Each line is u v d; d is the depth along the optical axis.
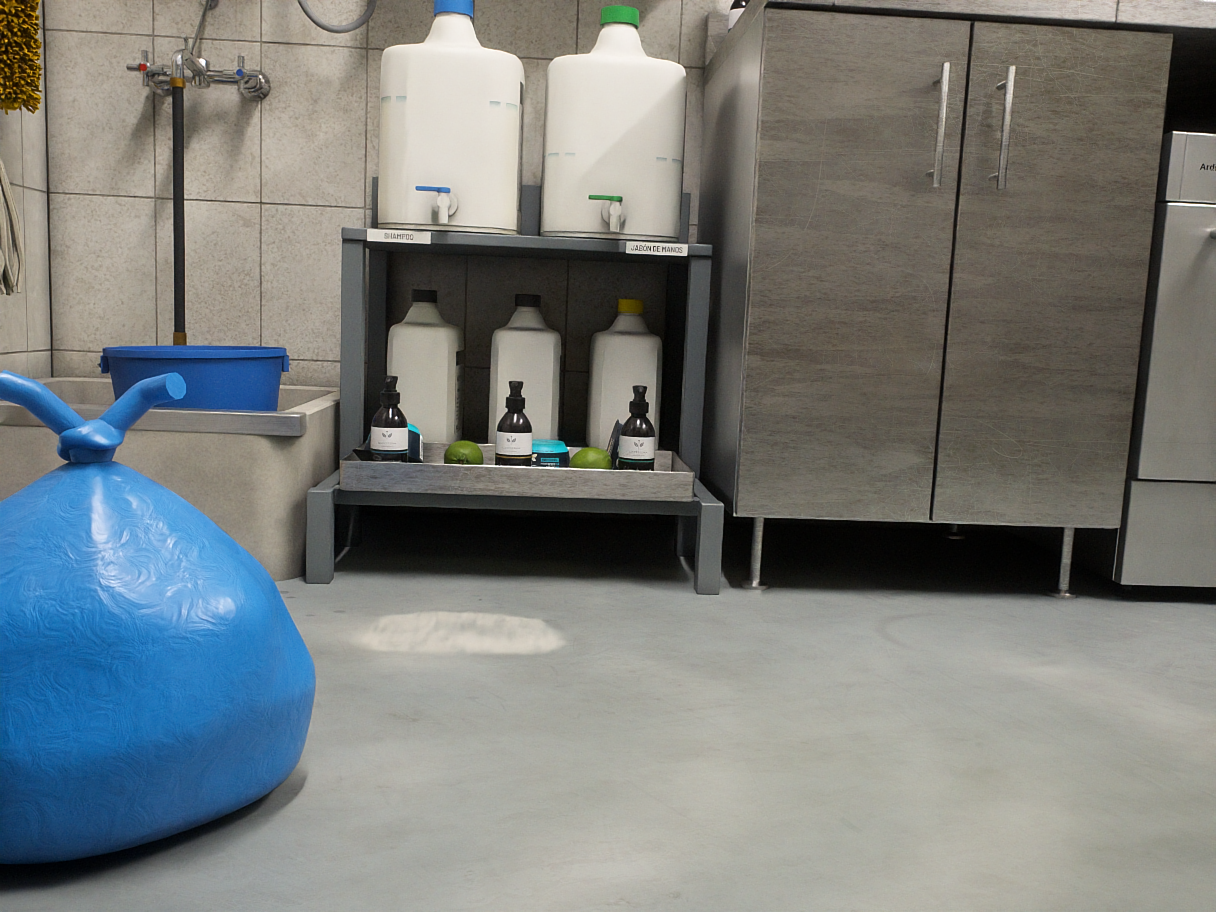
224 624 0.822
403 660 1.304
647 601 1.624
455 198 1.823
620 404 1.993
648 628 1.483
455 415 2.003
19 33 1.809
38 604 0.773
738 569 1.861
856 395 1.642
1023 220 1.621
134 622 0.787
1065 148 1.610
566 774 1.001
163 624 0.796
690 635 1.459
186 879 0.791
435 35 1.826
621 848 0.866
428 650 1.346
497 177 1.840
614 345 1.979
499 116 1.827
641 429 1.684
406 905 0.770
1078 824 0.944
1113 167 1.618
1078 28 1.588
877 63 1.578
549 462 1.780
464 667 1.288
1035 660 1.415
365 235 1.829
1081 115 1.605
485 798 0.944
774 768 1.035
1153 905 0.814
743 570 1.855
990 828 0.929
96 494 0.835
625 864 0.841
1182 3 1.581
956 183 1.608
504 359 1.972
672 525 2.232
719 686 1.260
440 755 1.031
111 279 2.144
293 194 2.142
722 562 1.909
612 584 1.718
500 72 1.818
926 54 1.580
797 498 1.658
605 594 1.655
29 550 0.794
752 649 1.409
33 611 0.770
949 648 1.451
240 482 1.614
